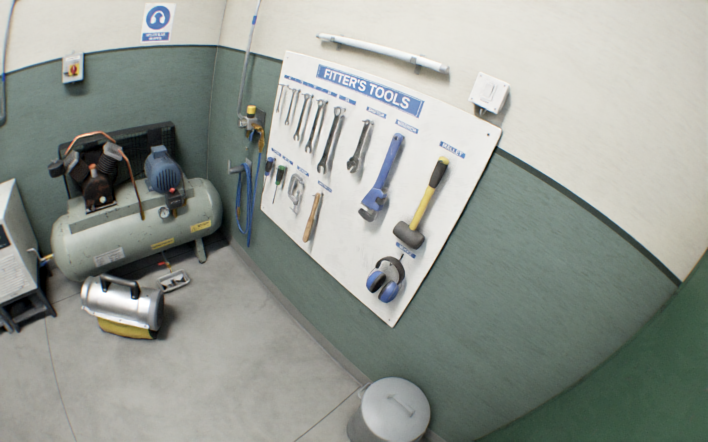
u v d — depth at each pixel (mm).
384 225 1046
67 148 1002
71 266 1044
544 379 779
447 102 772
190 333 1448
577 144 568
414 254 994
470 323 938
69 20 673
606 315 603
